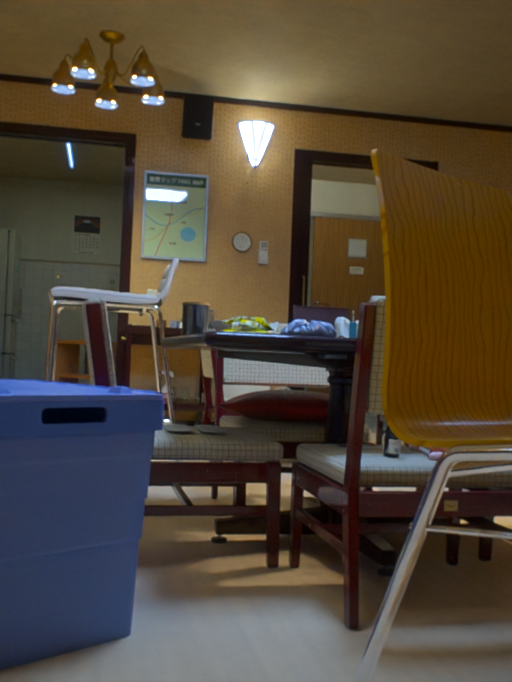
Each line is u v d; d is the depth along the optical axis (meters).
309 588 1.811
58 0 4.231
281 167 5.780
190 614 1.596
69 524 1.353
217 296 5.676
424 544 2.301
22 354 8.610
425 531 1.047
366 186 8.288
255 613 1.618
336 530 1.786
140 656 1.364
